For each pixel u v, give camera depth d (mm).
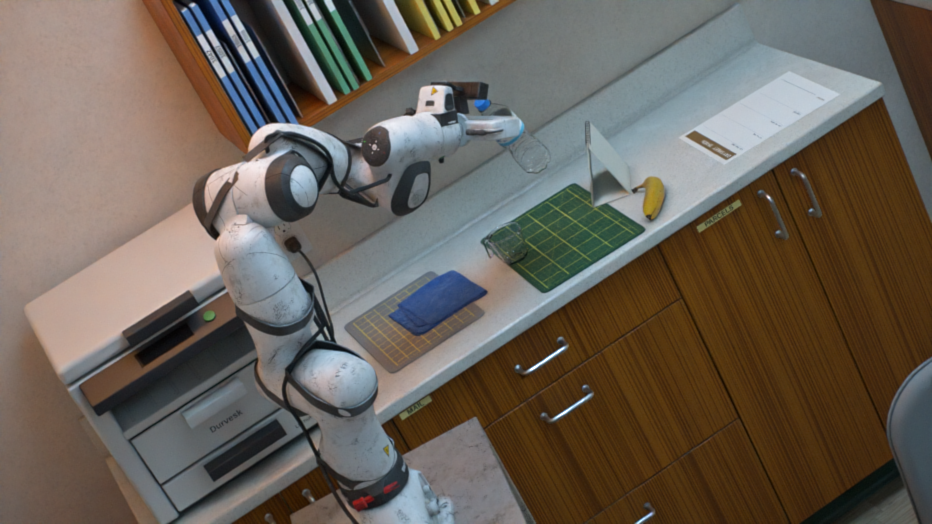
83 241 3565
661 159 3711
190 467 3316
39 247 3535
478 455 3202
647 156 3752
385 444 3009
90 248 3574
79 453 3690
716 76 3933
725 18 3944
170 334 3212
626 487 3639
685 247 3527
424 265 3788
